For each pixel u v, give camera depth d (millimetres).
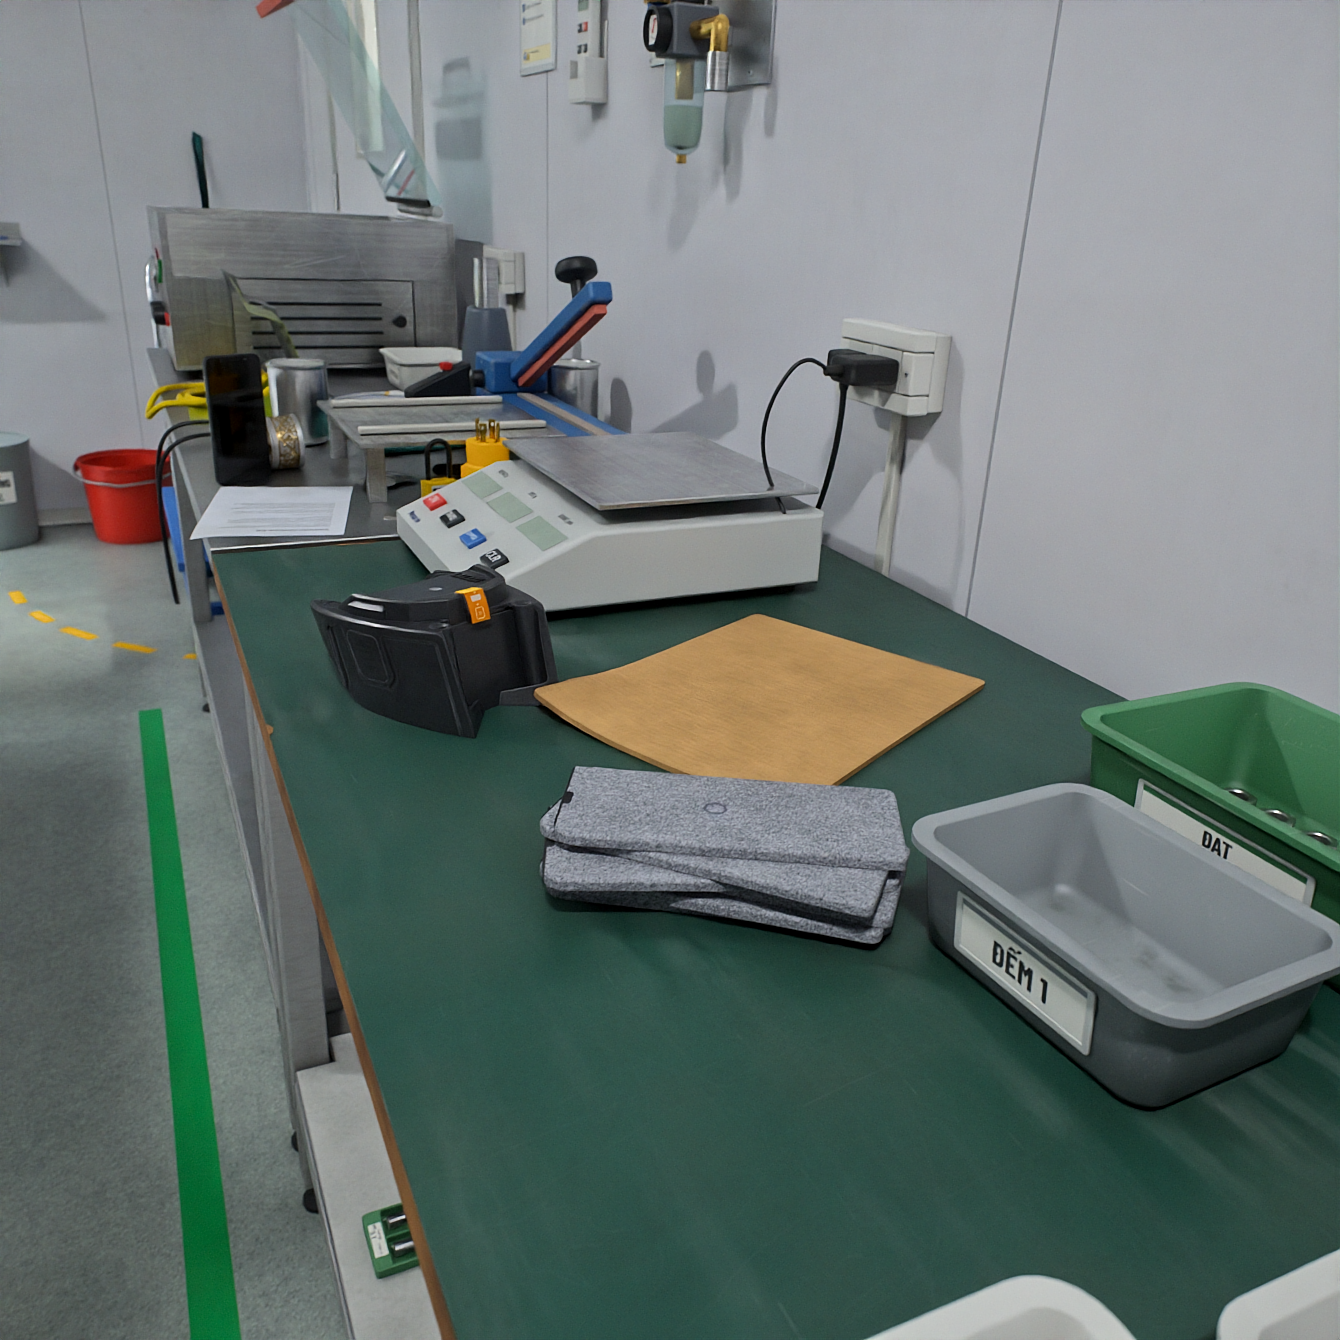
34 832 2125
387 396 1917
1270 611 759
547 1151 436
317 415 1552
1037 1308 327
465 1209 410
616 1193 419
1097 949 564
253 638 906
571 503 1030
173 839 2119
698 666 880
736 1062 484
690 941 561
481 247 2231
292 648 890
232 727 2065
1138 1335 376
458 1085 466
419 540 1072
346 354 2121
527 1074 473
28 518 3696
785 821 593
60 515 3943
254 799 1829
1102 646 897
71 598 3282
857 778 728
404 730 765
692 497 981
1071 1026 483
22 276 3654
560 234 1840
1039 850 596
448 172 2370
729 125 1315
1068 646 930
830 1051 493
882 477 1131
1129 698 878
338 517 1239
